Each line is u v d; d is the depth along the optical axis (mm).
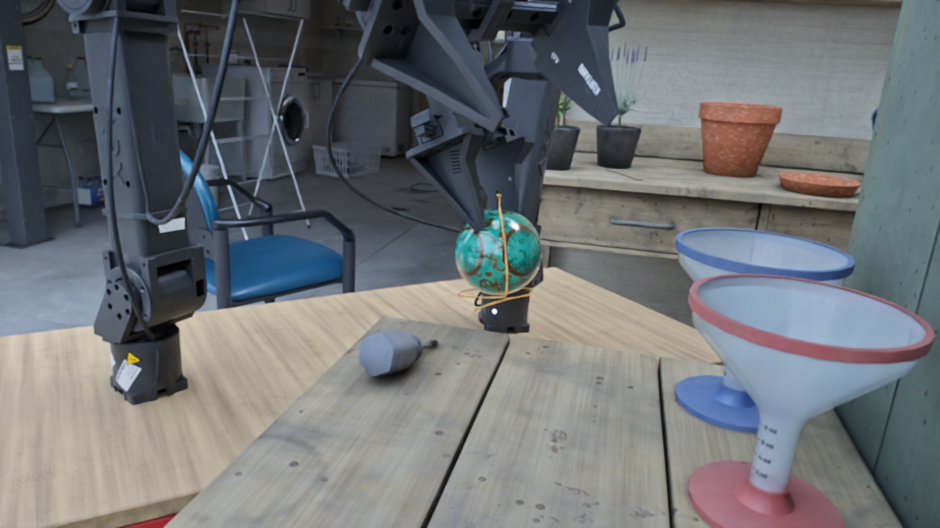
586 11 370
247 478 377
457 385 496
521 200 779
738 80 1881
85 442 559
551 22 394
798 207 1434
